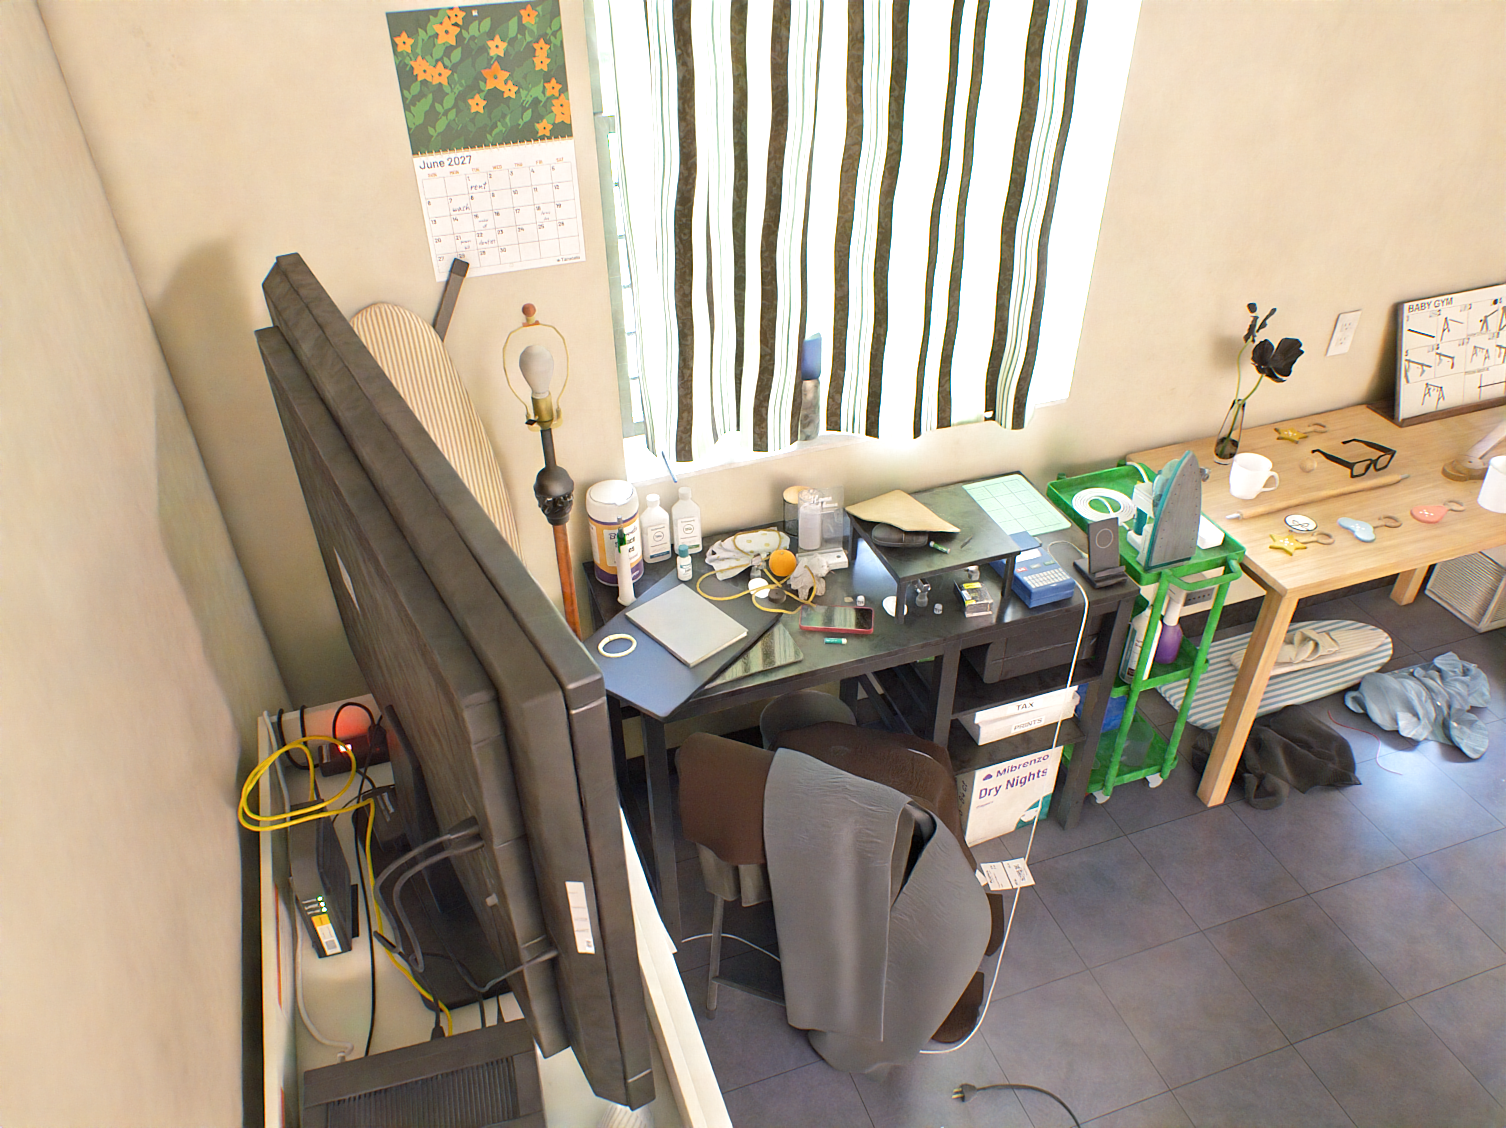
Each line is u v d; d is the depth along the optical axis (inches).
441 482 44.74
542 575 99.39
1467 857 109.92
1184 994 98.80
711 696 85.11
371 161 75.03
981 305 99.72
